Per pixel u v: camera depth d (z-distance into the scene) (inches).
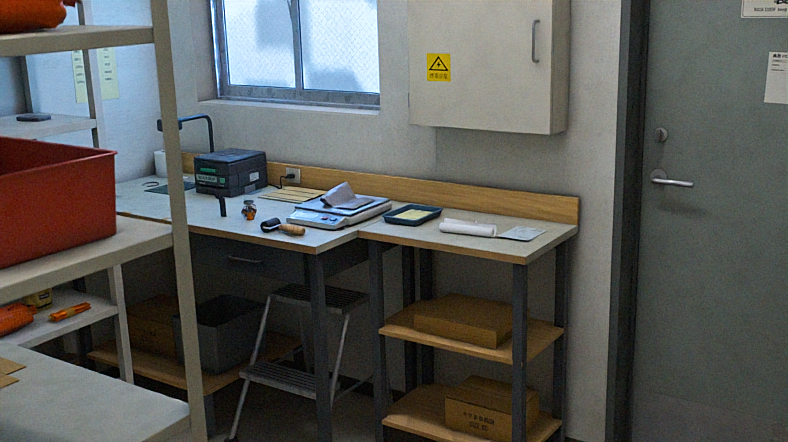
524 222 116.30
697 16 106.16
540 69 107.31
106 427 64.58
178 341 136.61
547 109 108.00
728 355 113.62
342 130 133.58
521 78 108.98
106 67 142.70
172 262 159.72
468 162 122.53
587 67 109.80
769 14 101.66
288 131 139.65
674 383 118.65
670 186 112.77
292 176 138.54
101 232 60.80
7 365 75.49
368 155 131.92
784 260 107.03
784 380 110.35
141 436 63.14
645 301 118.27
